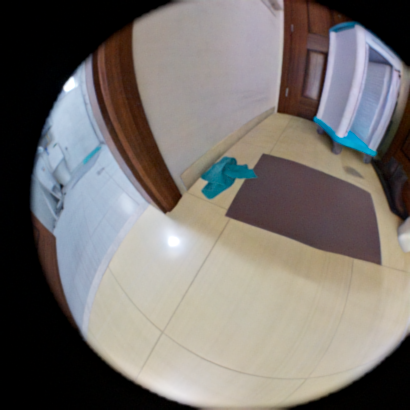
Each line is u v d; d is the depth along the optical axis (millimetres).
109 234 334
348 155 702
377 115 382
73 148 716
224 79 370
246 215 398
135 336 128
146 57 95
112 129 144
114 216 389
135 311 190
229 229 380
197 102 332
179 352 138
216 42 202
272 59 601
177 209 421
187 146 392
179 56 162
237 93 497
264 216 395
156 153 282
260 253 335
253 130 828
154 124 241
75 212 374
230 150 650
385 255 274
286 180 498
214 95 380
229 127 582
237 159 596
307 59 581
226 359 143
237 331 203
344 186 485
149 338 143
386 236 323
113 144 169
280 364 124
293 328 199
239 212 404
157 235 357
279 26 324
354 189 476
